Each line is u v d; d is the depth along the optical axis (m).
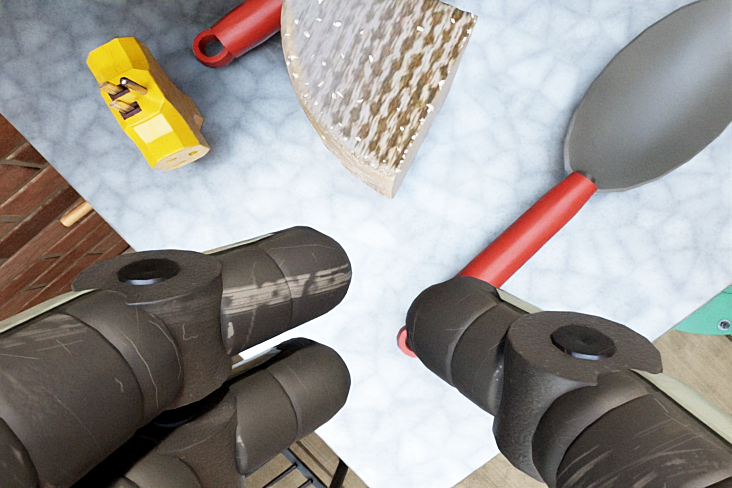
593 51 0.328
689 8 0.303
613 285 0.335
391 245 0.340
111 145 0.345
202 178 0.344
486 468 1.219
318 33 0.217
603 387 0.058
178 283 0.059
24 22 0.344
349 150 0.219
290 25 0.219
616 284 0.335
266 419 0.075
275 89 0.338
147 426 0.068
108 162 0.346
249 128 0.341
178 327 0.057
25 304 1.096
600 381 0.059
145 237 0.347
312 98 0.219
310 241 0.074
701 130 0.312
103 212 0.348
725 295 1.075
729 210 0.329
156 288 0.058
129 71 0.283
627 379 0.058
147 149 0.291
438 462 0.346
